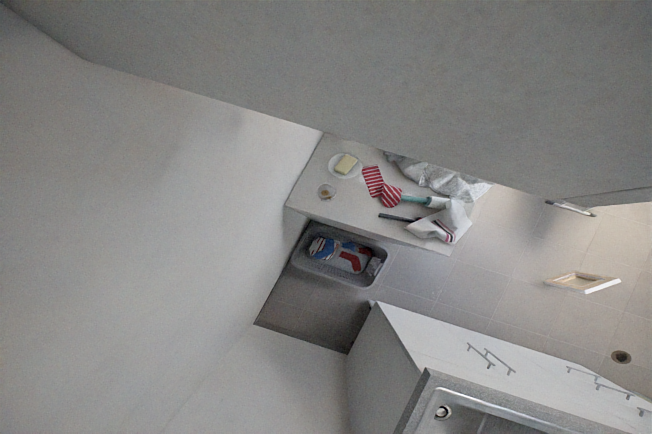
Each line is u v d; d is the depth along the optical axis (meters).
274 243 0.838
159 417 0.599
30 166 0.129
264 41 0.069
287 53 0.071
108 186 0.174
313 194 0.675
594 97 0.054
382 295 1.541
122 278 0.235
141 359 0.356
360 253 1.560
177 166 0.228
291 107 0.105
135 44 0.093
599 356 1.507
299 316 1.531
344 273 1.472
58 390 0.231
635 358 1.505
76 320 0.209
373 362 1.003
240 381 0.964
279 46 0.069
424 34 0.052
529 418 0.623
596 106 0.056
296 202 0.674
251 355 1.153
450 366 0.786
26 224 0.140
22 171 0.127
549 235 1.570
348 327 1.525
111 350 0.277
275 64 0.078
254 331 1.384
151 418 0.543
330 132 0.119
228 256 0.478
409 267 1.555
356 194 0.675
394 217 0.649
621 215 1.580
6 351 0.166
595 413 0.771
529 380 0.880
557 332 1.519
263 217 0.564
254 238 0.582
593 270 1.551
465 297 1.539
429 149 0.104
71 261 0.177
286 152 0.487
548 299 1.536
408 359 0.773
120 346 0.289
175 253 0.298
